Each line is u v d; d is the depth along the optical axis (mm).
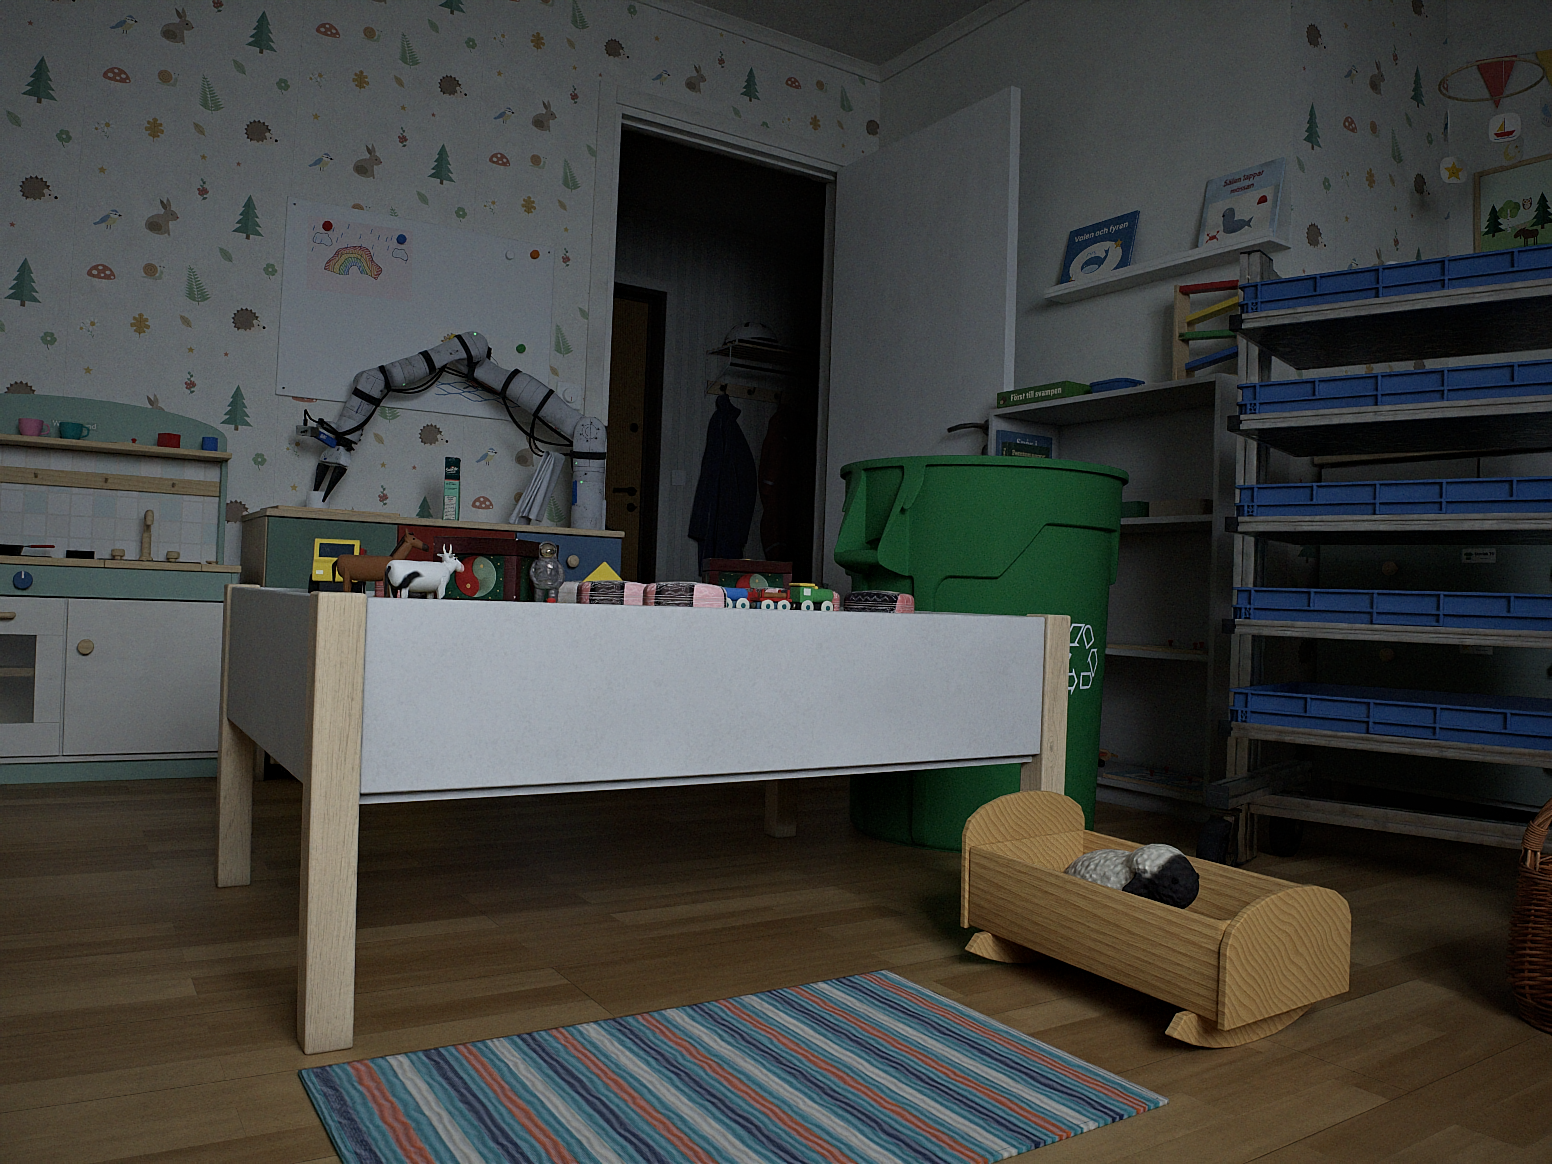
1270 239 2757
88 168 2884
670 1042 1236
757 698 1463
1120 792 2871
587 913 1743
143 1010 1256
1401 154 3104
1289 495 2005
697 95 3857
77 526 2857
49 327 2843
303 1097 1067
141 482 2927
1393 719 1879
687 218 6071
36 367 2828
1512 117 2645
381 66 3289
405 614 1223
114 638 2612
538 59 3550
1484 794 2455
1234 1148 1031
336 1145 966
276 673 1402
